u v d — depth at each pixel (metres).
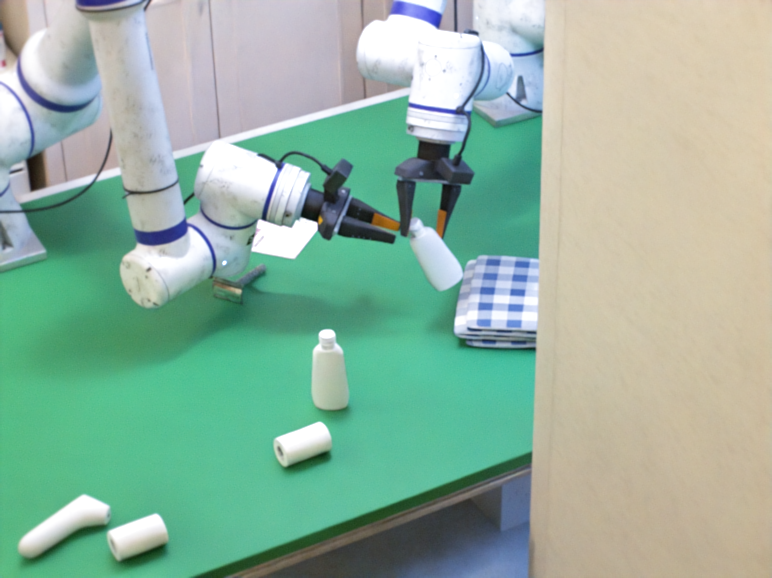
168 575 2.314
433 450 2.532
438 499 2.503
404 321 2.813
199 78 3.622
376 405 2.626
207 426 2.591
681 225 1.797
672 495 1.972
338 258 2.978
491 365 2.706
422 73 2.647
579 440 2.163
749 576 1.852
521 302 2.763
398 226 2.744
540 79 3.377
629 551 2.113
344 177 2.670
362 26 3.776
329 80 3.793
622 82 1.829
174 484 2.477
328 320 2.820
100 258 2.996
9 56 3.511
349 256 2.982
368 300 2.867
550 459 2.259
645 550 2.072
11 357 2.750
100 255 3.004
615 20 1.806
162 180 2.630
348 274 2.934
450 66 2.631
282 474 2.492
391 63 2.798
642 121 1.813
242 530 2.390
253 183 2.686
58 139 3.013
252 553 2.350
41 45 2.867
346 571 3.132
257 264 2.967
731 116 1.653
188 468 2.507
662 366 1.915
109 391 2.669
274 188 2.685
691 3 1.662
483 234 3.033
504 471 2.518
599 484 2.143
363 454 2.528
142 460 2.524
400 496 2.446
